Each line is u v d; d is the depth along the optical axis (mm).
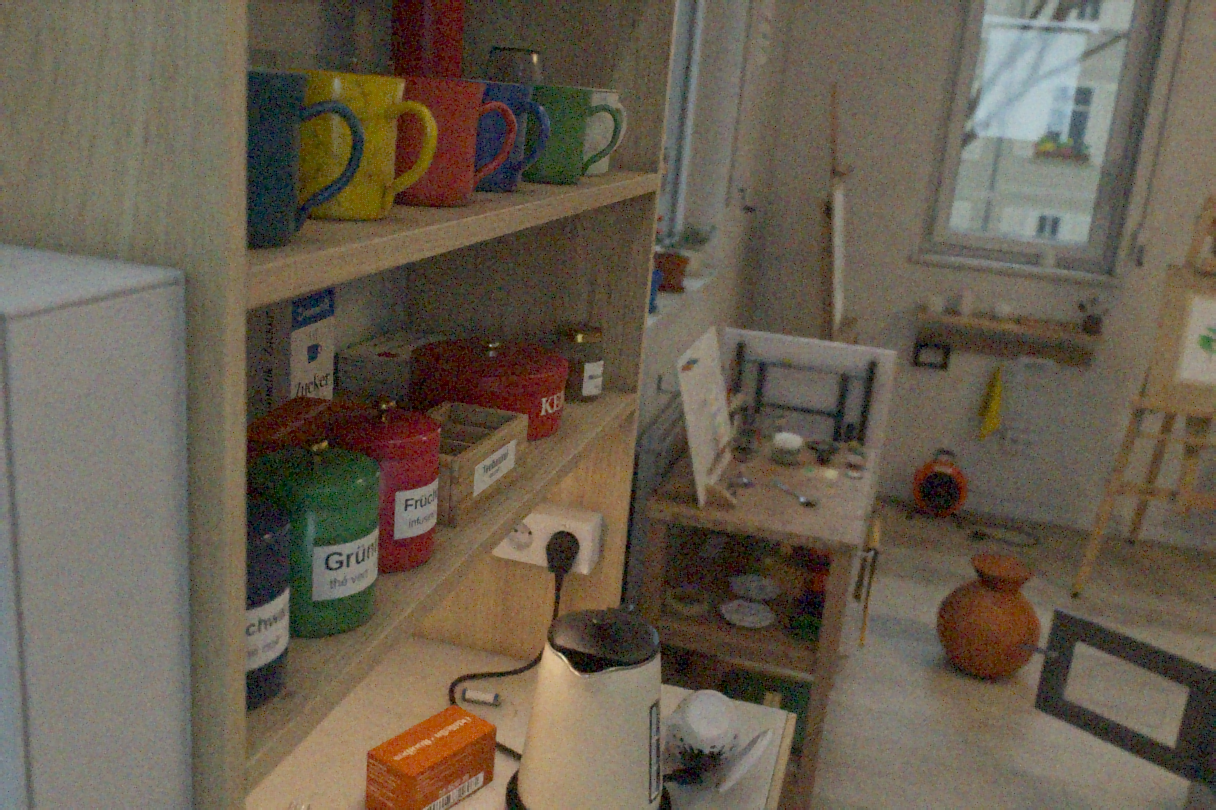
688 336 3578
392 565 857
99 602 503
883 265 4828
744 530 2565
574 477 1470
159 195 523
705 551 3110
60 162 533
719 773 1329
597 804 1153
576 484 1472
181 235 524
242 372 550
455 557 897
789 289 4959
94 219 535
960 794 2903
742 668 3131
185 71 504
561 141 1082
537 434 1198
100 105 520
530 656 1551
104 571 503
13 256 523
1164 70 4371
